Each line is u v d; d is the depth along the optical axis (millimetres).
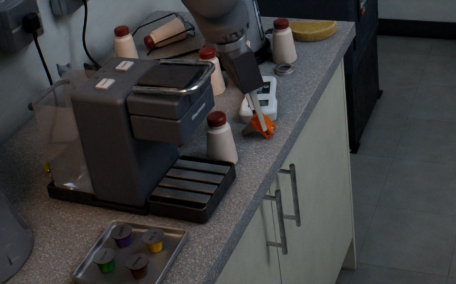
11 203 1273
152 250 1209
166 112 1201
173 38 1963
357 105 2982
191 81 1240
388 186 2751
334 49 1863
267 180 1409
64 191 1357
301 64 1804
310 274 1864
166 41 1955
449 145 2957
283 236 1514
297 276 1759
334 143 2020
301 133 1731
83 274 1178
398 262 2373
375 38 3241
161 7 2269
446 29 3818
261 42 1834
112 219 1310
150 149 1312
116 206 1325
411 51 3752
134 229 1274
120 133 1243
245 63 1396
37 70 1711
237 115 1610
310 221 1839
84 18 1787
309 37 1909
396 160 2899
